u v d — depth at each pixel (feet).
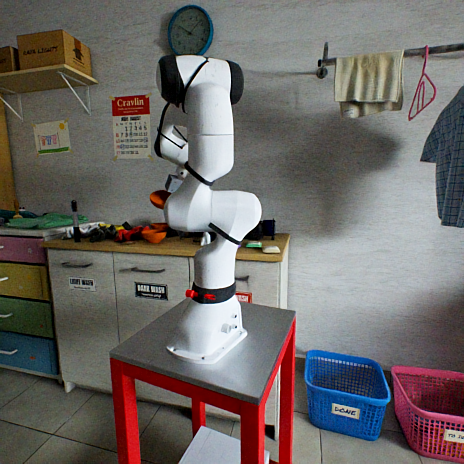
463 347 4.553
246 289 3.603
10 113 6.225
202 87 1.862
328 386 4.945
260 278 3.531
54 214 5.683
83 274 4.264
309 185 4.794
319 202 4.794
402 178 4.411
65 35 4.828
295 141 4.744
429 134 3.951
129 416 2.207
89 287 4.271
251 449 1.723
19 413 4.395
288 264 5.101
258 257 3.437
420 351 4.736
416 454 3.687
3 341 5.164
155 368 1.956
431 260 4.481
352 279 4.846
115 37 5.304
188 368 1.927
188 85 1.952
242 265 3.567
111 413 4.383
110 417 4.307
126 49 5.283
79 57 5.159
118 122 5.555
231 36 4.755
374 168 4.493
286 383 2.830
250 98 4.829
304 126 4.671
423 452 3.639
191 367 1.938
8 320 5.044
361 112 3.598
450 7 3.931
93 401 4.631
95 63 5.496
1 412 4.417
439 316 4.576
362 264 4.765
